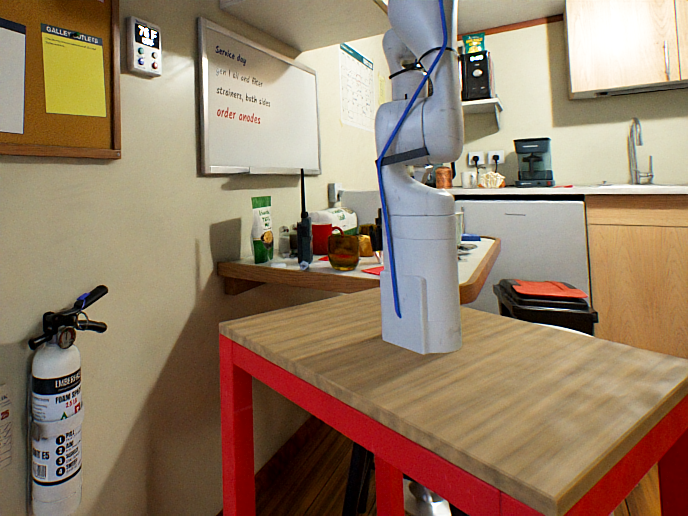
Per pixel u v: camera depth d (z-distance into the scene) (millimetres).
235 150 1280
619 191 1935
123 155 950
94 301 796
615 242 1969
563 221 2054
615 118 2389
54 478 693
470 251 1317
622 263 1953
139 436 948
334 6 1273
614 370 469
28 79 765
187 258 1104
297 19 1367
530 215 2133
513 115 2678
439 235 534
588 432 357
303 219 1182
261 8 1274
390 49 876
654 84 2115
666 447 407
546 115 2577
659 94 2284
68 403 710
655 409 392
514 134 2673
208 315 1161
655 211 1891
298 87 1643
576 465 317
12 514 721
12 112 738
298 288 1590
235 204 1289
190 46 1155
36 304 772
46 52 795
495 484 317
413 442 378
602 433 355
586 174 2459
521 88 2656
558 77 2546
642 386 432
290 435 1489
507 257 2187
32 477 709
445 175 2547
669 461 480
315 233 1317
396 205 556
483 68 2428
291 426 1498
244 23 1379
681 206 1843
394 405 407
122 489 904
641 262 1915
